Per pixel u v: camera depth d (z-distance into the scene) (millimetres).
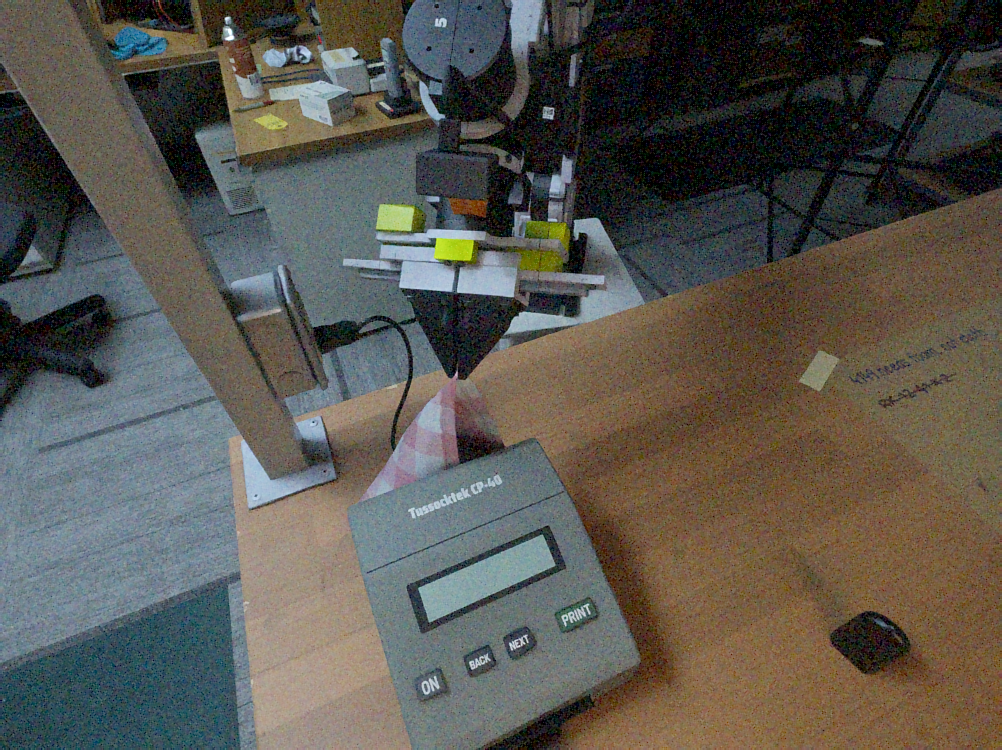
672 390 630
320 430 596
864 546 495
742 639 443
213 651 1230
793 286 756
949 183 2357
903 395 616
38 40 262
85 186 312
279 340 431
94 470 1580
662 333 697
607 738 399
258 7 2105
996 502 522
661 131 3070
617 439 584
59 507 1498
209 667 1208
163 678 1194
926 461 556
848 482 541
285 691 425
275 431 508
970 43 3810
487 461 446
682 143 2952
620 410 611
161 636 1255
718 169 2740
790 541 500
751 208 2483
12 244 1558
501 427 599
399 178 1579
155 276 363
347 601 472
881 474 547
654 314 722
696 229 2374
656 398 622
